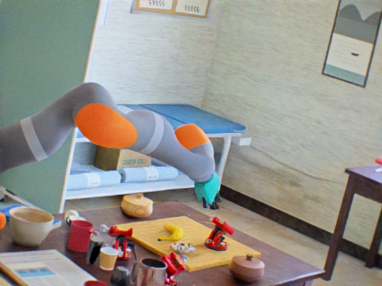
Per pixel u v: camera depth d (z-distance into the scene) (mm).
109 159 6236
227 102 7001
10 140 2654
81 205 6121
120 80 6424
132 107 6402
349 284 5702
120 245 3255
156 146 2791
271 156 6736
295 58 6565
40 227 3143
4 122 5384
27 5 5211
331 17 6346
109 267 3129
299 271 3540
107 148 6247
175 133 2910
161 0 6455
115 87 6409
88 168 6262
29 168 5234
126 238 3313
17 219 3130
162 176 6293
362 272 5987
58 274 2978
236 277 3305
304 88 6521
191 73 6969
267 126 6752
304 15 6499
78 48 4920
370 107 6159
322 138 6430
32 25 5183
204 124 6357
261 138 6793
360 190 5502
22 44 5249
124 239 3256
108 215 3716
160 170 6286
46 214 3263
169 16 6563
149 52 6553
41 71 5137
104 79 6304
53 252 3161
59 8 5019
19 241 3176
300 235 6520
